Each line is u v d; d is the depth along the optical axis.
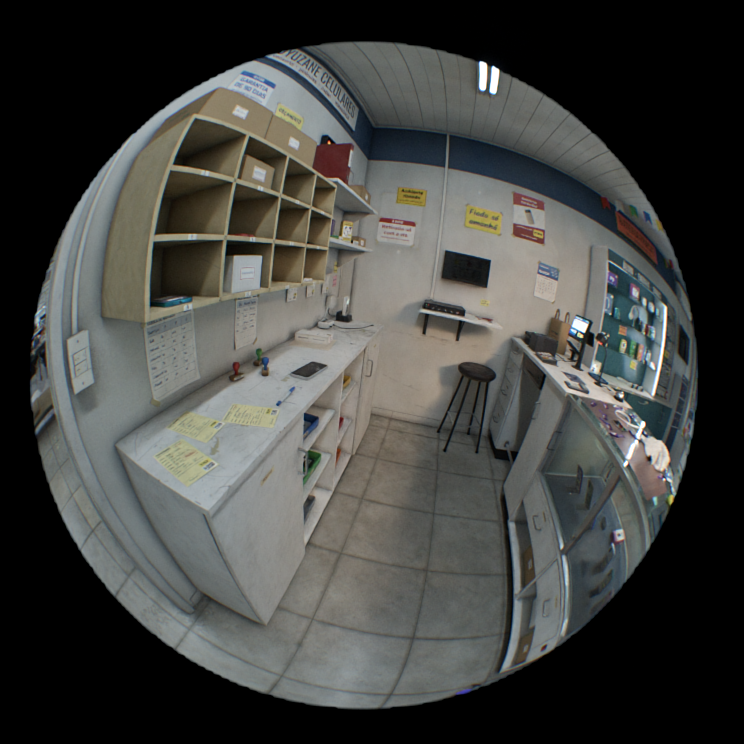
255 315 1.133
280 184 0.649
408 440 2.396
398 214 2.120
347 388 1.666
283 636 0.755
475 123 1.371
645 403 1.655
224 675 0.280
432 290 2.262
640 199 0.662
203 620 0.675
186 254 0.550
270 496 0.733
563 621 0.361
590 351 1.831
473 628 0.822
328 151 1.093
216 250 0.530
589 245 1.732
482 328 2.271
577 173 1.365
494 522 1.549
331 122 1.165
